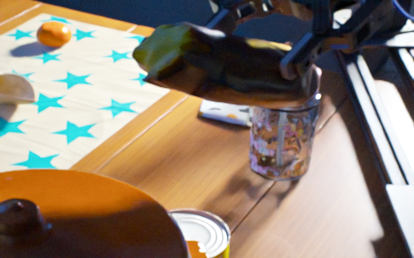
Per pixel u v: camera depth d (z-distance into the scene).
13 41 1.234
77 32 1.269
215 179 0.929
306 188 0.919
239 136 1.013
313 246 0.829
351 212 0.881
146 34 1.271
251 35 2.447
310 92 0.609
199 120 1.044
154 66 0.548
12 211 0.473
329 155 0.980
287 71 0.570
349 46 0.580
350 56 1.169
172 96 1.098
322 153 0.983
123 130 1.018
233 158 0.969
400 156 0.931
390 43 1.187
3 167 0.938
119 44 1.235
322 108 1.080
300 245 0.830
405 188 0.866
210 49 0.551
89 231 0.504
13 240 0.474
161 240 0.516
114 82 1.128
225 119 1.036
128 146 0.987
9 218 0.470
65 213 0.516
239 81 0.560
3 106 1.061
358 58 1.153
